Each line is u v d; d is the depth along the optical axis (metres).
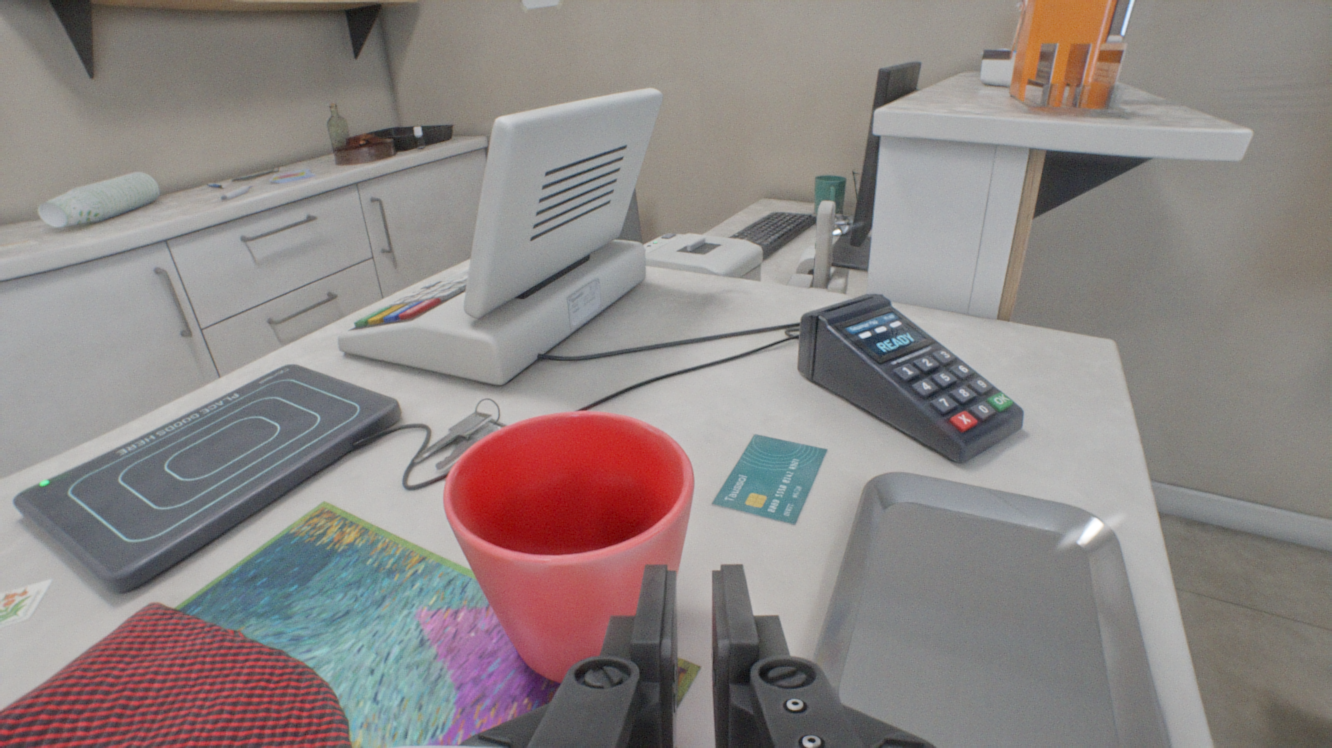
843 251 1.314
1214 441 1.524
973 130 0.548
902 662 0.290
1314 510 1.487
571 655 0.268
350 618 0.328
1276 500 1.516
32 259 1.123
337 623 0.324
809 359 0.524
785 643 0.122
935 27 1.405
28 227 1.348
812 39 1.547
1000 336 0.600
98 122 1.498
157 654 0.293
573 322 0.619
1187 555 1.515
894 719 0.265
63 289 1.182
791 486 0.415
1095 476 0.407
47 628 0.325
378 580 0.352
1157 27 1.215
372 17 1.955
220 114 1.746
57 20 1.403
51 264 1.148
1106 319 1.524
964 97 0.714
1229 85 1.206
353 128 2.160
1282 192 1.243
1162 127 0.480
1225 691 1.190
